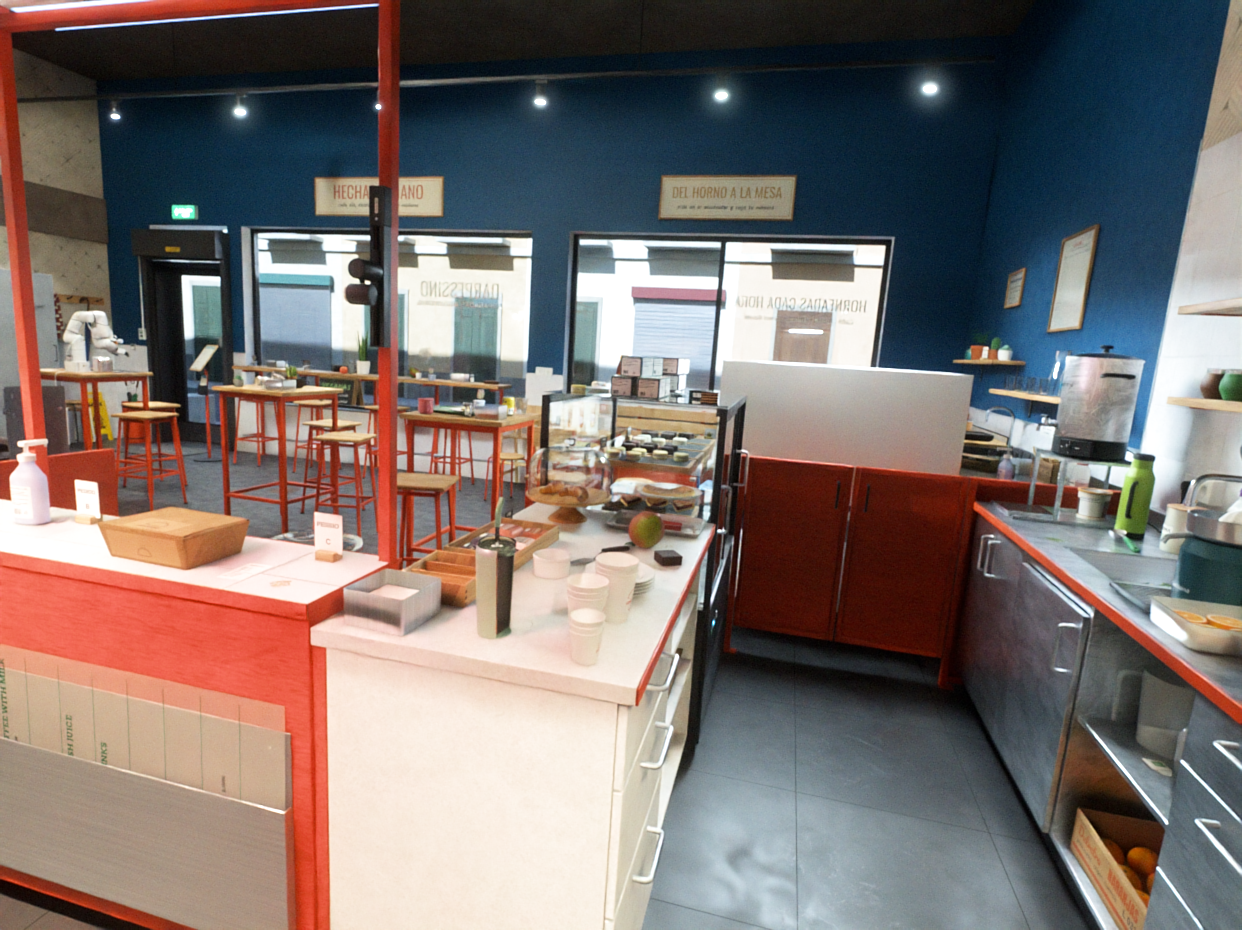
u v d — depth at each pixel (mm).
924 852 2034
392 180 1380
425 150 6817
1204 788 1294
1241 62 2418
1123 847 1857
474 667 1191
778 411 3284
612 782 1160
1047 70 4486
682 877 1878
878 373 3132
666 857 1949
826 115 5840
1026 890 1909
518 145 6567
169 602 1346
